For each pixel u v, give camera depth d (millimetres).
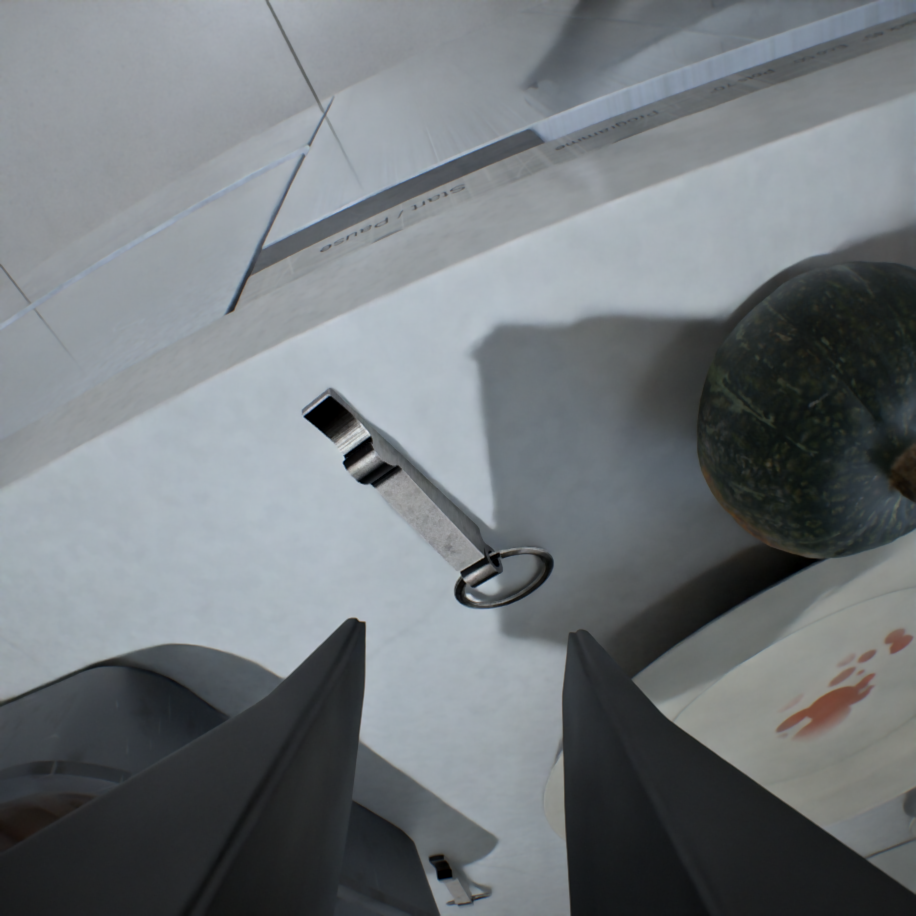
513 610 211
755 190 135
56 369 316
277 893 55
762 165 132
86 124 861
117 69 823
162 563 183
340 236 260
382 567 193
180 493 169
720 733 272
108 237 665
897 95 125
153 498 169
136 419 154
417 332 149
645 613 220
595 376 161
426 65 632
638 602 216
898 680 270
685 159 138
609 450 175
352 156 385
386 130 410
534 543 193
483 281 143
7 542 172
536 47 460
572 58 374
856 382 116
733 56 268
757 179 133
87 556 179
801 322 124
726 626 196
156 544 178
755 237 142
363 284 153
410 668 224
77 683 197
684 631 230
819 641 237
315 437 163
